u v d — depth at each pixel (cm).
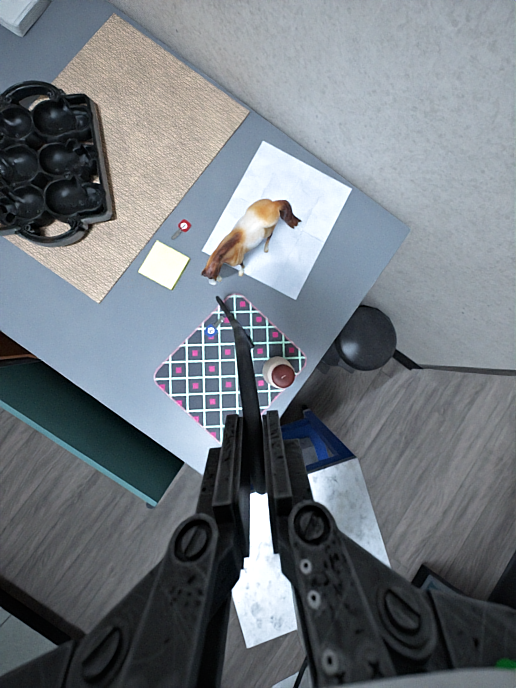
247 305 48.3
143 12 48.2
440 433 125.8
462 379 128.1
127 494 114.5
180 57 50.8
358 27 31.2
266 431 8.8
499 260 46.2
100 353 46.4
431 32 27.9
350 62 34.7
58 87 48.4
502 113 29.8
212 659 5.4
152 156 48.9
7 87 48.1
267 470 7.2
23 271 46.4
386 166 44.3
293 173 50.9
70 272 46.6
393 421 124.5
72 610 110.3
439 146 36.7
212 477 7.9
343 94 38.7
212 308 48.2
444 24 26.8
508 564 123.8
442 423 126.1
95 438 44.4
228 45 43.4
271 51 39.9
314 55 36.7
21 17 47.5
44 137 45.2
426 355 101.9
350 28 31.8
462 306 63.2
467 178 38.0
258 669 113.8
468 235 45.8
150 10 46.9
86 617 110.5
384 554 60.0
